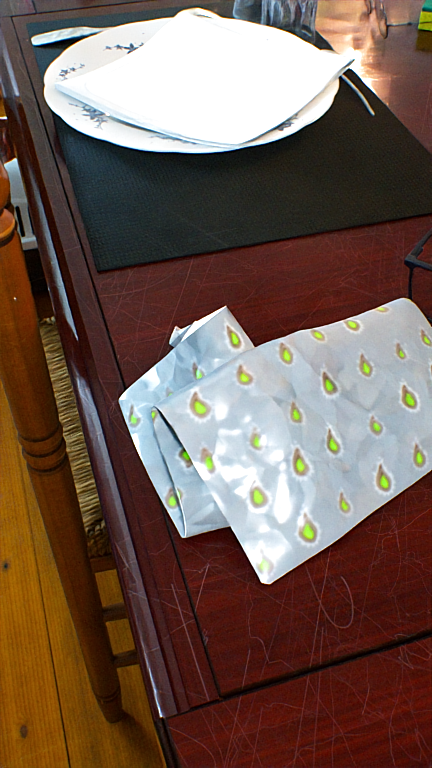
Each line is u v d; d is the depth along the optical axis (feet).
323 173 2.073
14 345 1.754
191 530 1.259
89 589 2.610
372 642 1.170
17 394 1.873
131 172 2.075
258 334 1.645
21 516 4.273
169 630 1.184
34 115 2.310
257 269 1.799
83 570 2.512
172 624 1.190
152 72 2.372
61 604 3.908
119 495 1.384
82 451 2.715
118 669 3.676
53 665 3.689
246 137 2.010
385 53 2.612
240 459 1.274
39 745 3.437
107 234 1.880
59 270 1.832
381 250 1.850
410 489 1.366
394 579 1.244
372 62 2.564
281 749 1.064
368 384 1.397
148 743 3.444
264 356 1.328
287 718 1.092
